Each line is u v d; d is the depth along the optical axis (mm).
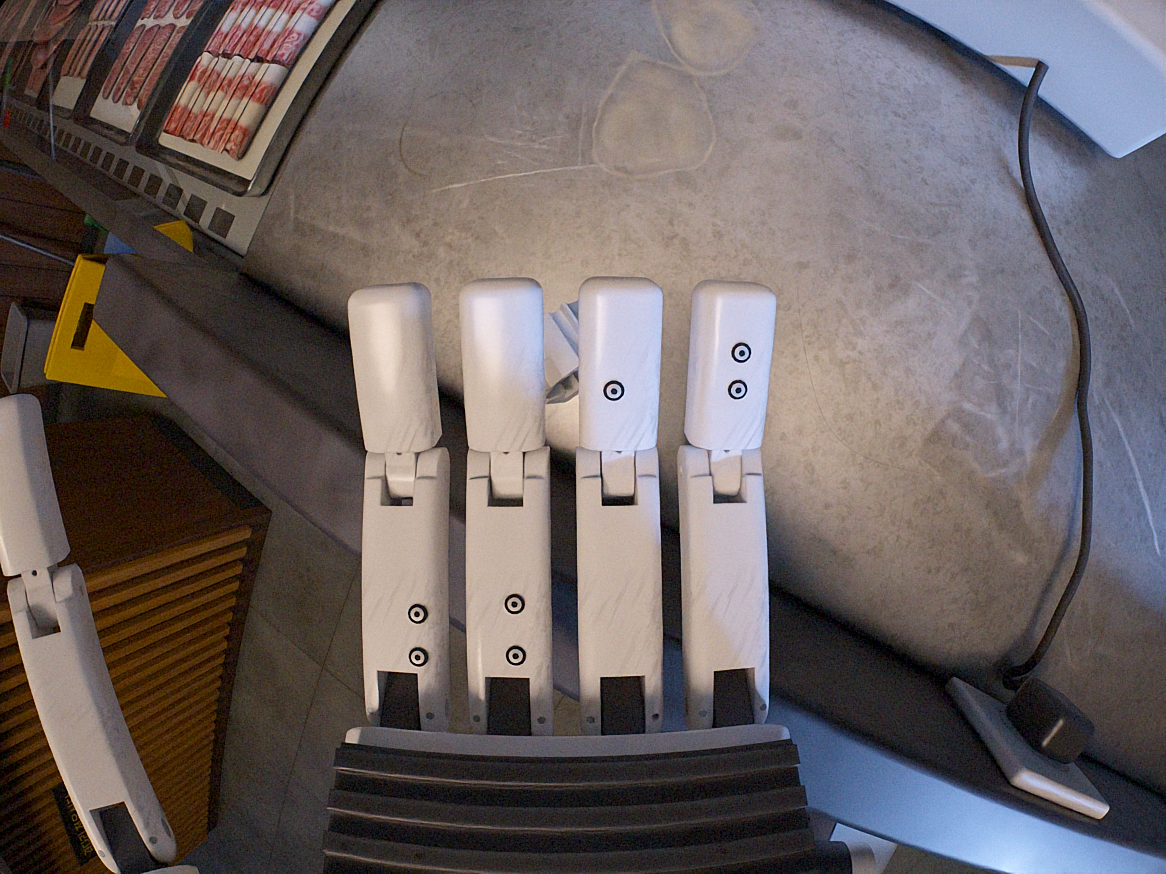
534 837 64
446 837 63
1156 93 104
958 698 199
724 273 229
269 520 1313
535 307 86
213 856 1722
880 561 227
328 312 270
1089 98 141
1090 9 98
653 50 221
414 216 254
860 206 212
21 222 1053
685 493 99
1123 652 198
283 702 1400
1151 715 192
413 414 91
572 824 64
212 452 1347
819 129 211
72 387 1527
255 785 1511
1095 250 185
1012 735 165
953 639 222
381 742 75
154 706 1028
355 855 58
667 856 61
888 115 203
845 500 228
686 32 216
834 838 718
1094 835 120
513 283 84
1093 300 189
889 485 223
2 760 503
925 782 135
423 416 92
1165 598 188
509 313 85
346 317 268
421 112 248
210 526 1094
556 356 193
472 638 90
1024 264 197
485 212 247
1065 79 144
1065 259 190
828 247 218
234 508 1216
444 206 251
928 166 202
